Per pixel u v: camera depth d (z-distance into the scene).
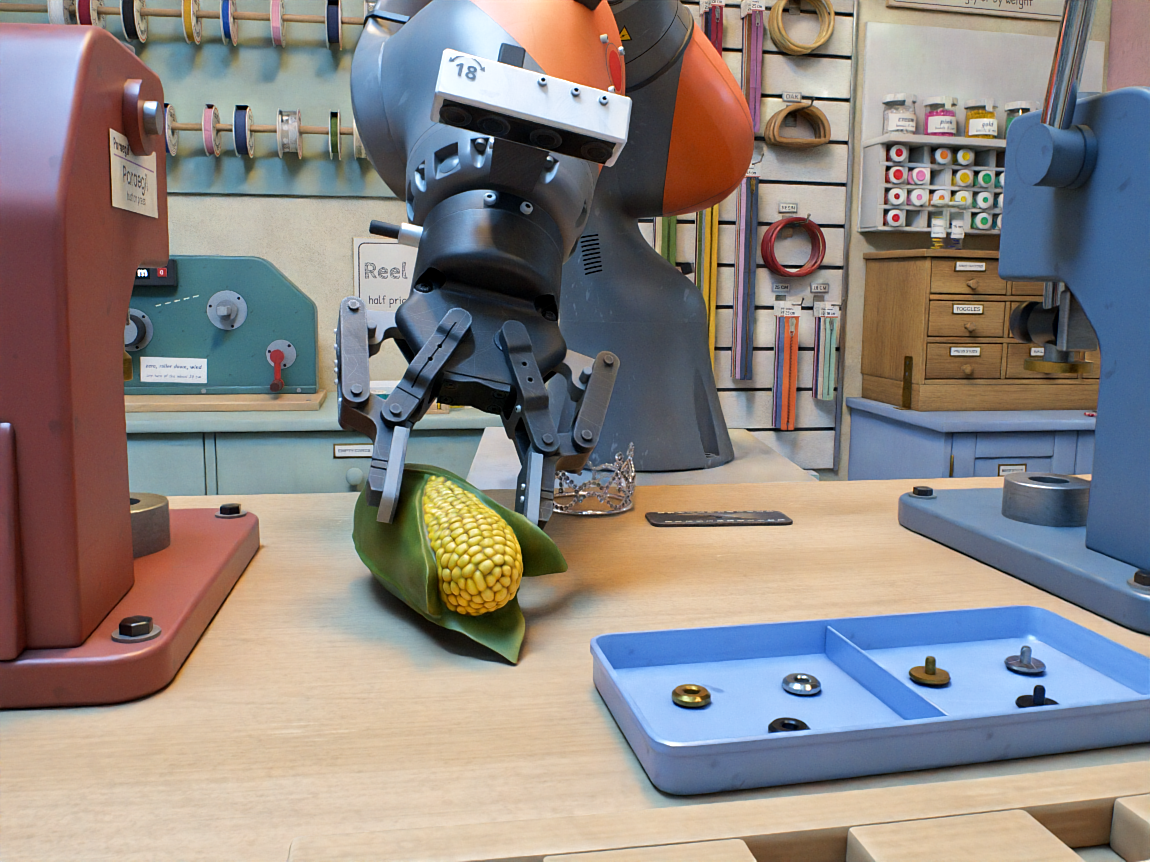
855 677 0.356
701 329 1.096
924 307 2.141
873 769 0.290
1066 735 0.303
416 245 0.501
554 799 0.278
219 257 1.971
